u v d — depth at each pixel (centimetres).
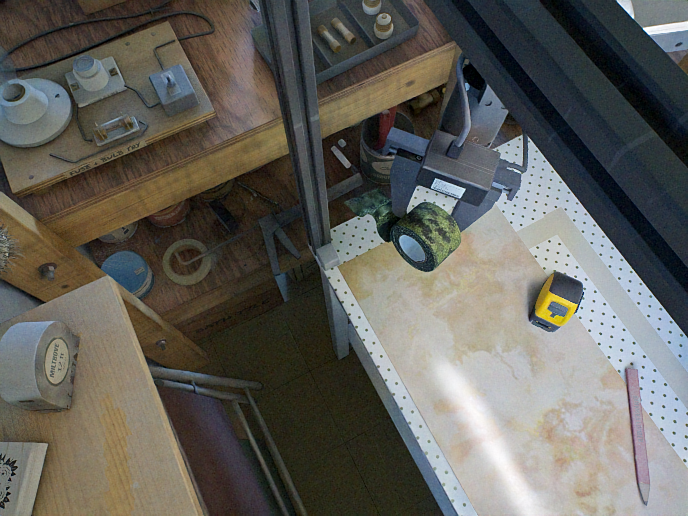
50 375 46.8
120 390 50.4
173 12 91.5
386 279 84.1
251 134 84.7
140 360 51.5
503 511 72.2
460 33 18.3
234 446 119.3
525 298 82.6
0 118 78.9
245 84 86.6
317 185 66.5
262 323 169.5
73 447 48.7
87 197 79.8
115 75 82.4
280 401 160.9
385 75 88.2
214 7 92.4
